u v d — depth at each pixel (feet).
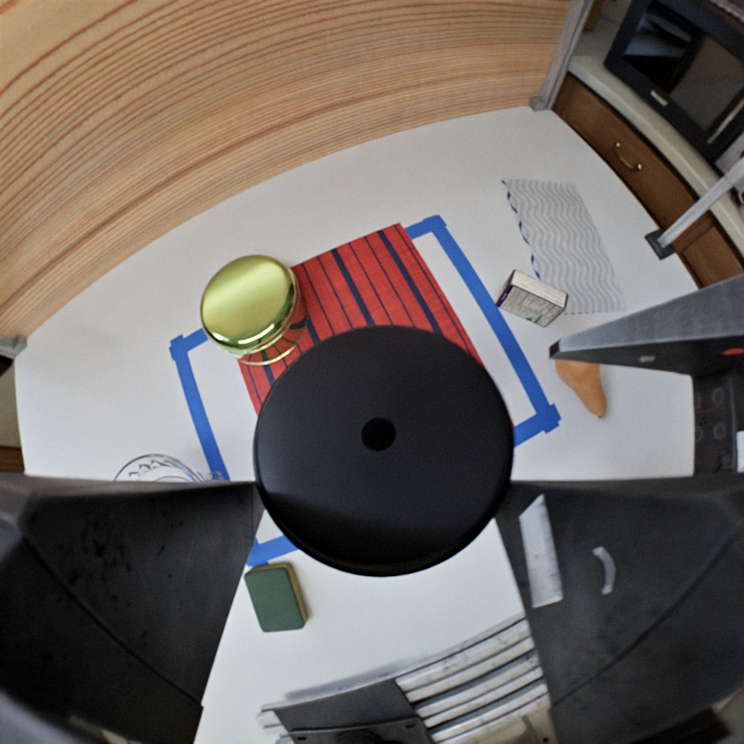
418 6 1.091
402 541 0.288
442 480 0.308
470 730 1.040
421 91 1.663
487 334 1.592
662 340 0.294
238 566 0.283
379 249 1.720
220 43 0.979
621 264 1.640
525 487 0.277
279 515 0.311
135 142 1.217
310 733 1.030
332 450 0.333
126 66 0.859
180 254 1.822
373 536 0.293
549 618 0.196
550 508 0.226
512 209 1.746
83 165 1.144
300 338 1.630
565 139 1.890
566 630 0.170
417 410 0.341
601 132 2.304
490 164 1.840
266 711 1.170
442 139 1.908
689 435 1.389
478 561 1.361
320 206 1.820
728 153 1.409
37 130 0.844
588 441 1.442
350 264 1.710
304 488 0.320
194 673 0.170
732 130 1.274
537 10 1.178
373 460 0.324
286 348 1.580
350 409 0.350
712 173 1.639
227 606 0.246
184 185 1.631
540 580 0.221
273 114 1.478
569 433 1.460
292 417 0.354
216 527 0.250
